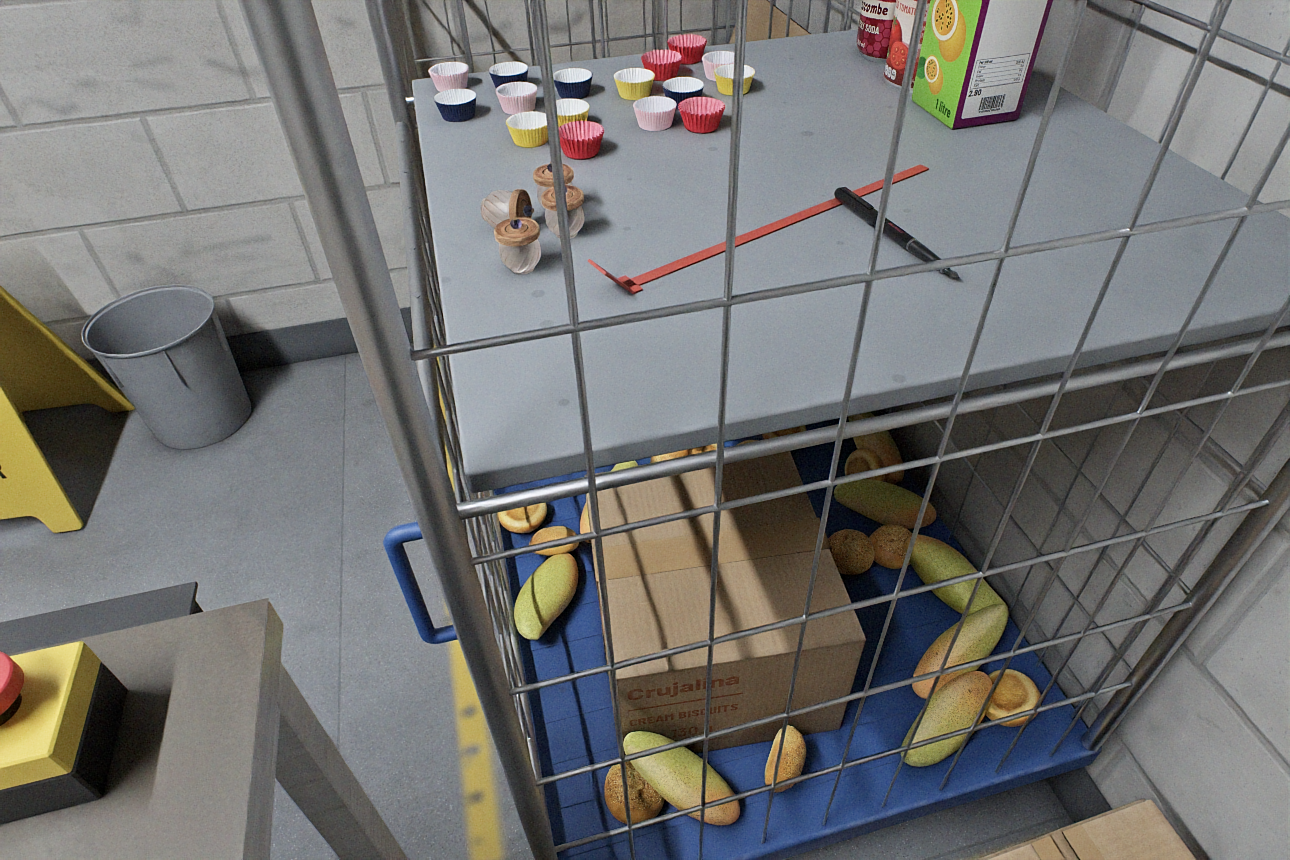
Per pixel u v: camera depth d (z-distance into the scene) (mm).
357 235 307
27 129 1455
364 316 330
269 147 1583
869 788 958
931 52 750
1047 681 1054
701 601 906
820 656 877
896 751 835
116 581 1454
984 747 991
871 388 481
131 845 415
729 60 861
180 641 503
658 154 722
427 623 585
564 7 1555
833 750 992
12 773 398
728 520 992
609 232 622
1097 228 612
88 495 1611
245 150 1575
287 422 1759
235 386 1708
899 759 982
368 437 1718
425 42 1532
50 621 520
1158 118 766
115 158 1524
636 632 878
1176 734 900
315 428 1743
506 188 679
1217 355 532
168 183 1578
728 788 922
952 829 1115
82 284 1663
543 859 755
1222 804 855
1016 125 752
